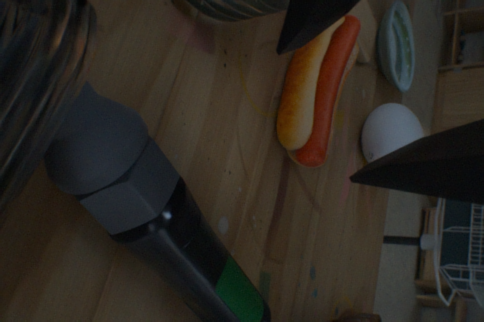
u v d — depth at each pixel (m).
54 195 0.201
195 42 0.278
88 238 0.215
